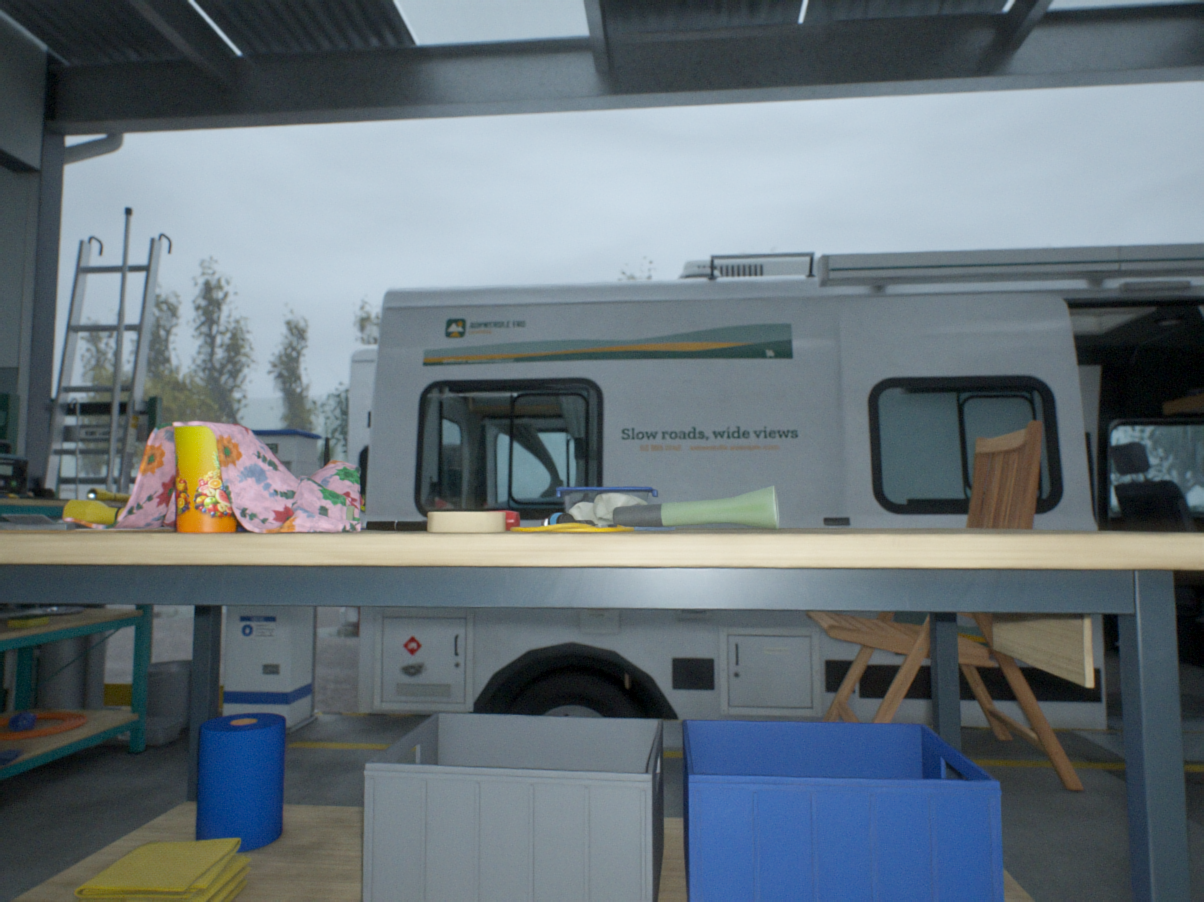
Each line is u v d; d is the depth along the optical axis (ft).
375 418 12.087
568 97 11.158
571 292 12.358
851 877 3.378
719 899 3.411
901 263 11.322
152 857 3.801
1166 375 16.289
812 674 10.925
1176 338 15.375
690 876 3.428
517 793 3.532
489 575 2.959
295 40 11.772
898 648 8.296
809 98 11.174
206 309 161.845
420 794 3.587
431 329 12.355
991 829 3.344
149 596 3.076
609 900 3.447
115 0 10.878
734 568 2.878
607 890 3.451
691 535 2.741
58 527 3.126
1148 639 2.730
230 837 4.382
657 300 12.120
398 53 11.575
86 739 8.391
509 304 12.332
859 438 11.038
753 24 11.365
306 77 11.751
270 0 10.836
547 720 4.493
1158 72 10.532
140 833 4.662
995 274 11.225
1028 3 10.056
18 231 11.790
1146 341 15.741
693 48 11.235
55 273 12.060
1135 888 2.763
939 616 4.867
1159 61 10.623
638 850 3.447
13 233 11.795
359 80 11.669
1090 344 15.997
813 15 11.187
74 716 8.914
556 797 3.509
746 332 11.857
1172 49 10.619
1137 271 11.133
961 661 8.210
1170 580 2.738
